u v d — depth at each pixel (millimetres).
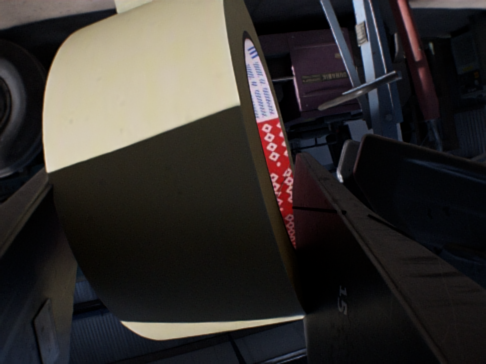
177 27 75
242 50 88
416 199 102
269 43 3473
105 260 77
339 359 73
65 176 74
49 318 72
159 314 85
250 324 94
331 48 3618
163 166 70
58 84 79
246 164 68
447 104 5575
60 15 2506
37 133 2532
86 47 82
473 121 5789
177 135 69
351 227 70
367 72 1608
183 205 71
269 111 140
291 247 92
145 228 73
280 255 73
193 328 92
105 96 74
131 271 77
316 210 84
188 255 74
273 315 88
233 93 68
